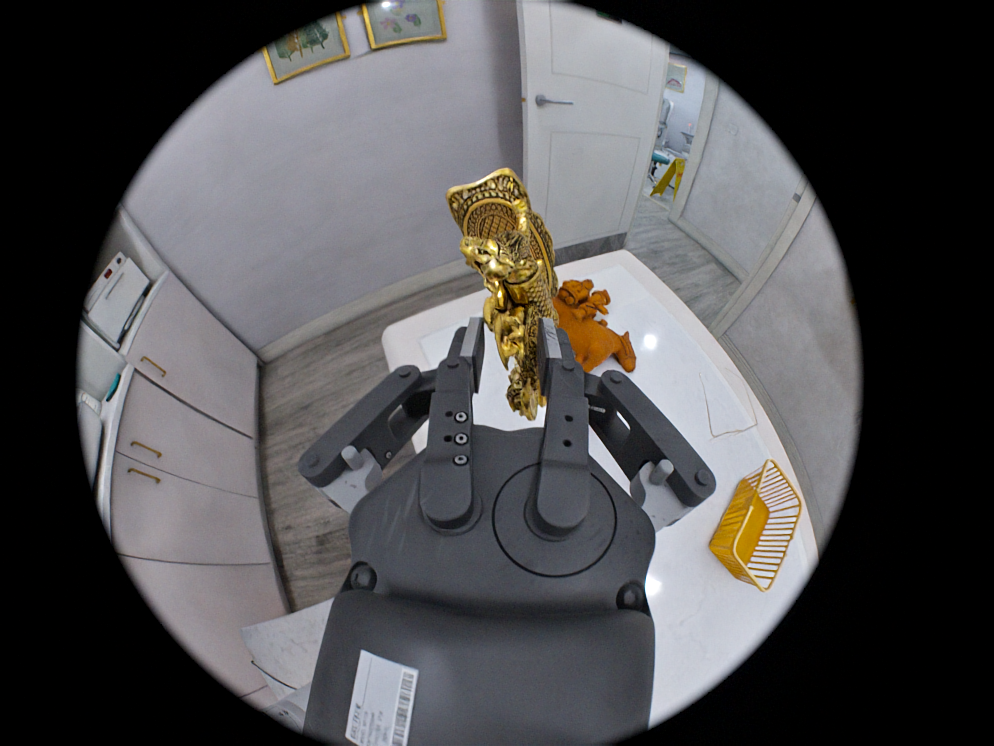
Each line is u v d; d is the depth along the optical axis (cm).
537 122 74.1
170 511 43.7
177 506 47.7
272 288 111.7
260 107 42.4
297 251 103.9
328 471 7.3
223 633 34.4
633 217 146.1
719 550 23.6
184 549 41.8
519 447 7.5
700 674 12.9
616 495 6.0
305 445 116.2
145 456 41.5
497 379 42.1
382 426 9.1
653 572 25.2
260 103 40.9
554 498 5.4
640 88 59.4
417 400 10.5
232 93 29.9
